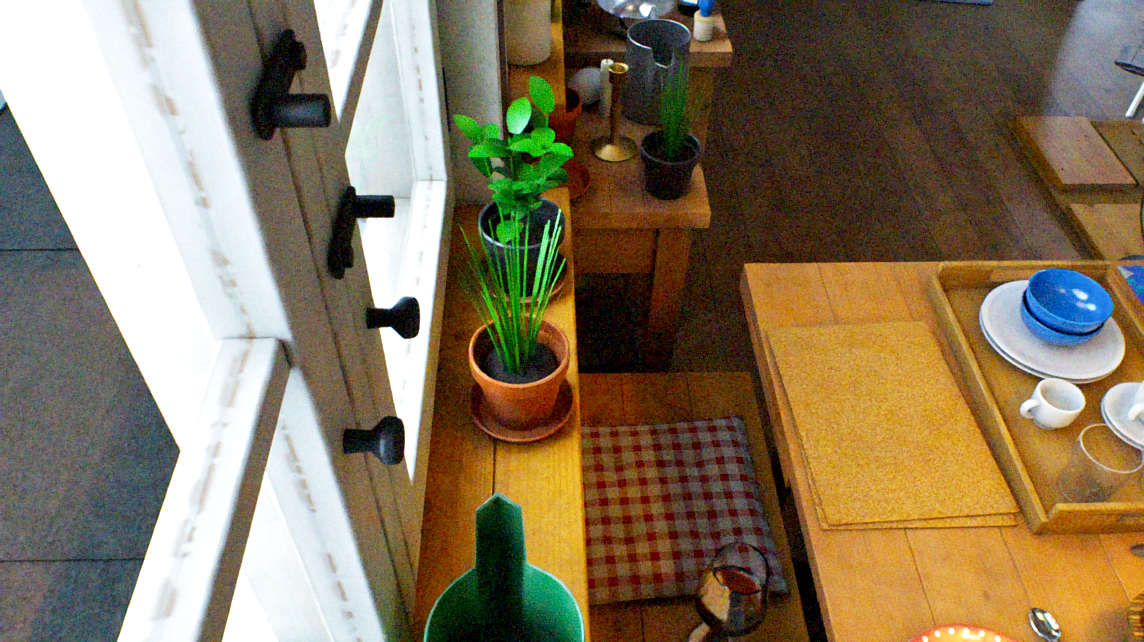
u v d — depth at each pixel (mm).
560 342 910
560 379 874
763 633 1320
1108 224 2701
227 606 325
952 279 1400
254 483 357
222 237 355
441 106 984
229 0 316
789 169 2909
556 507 868
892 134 3061
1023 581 1067
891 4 3740
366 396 553
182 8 286
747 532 1398
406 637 699
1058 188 2839
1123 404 1229
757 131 3059
